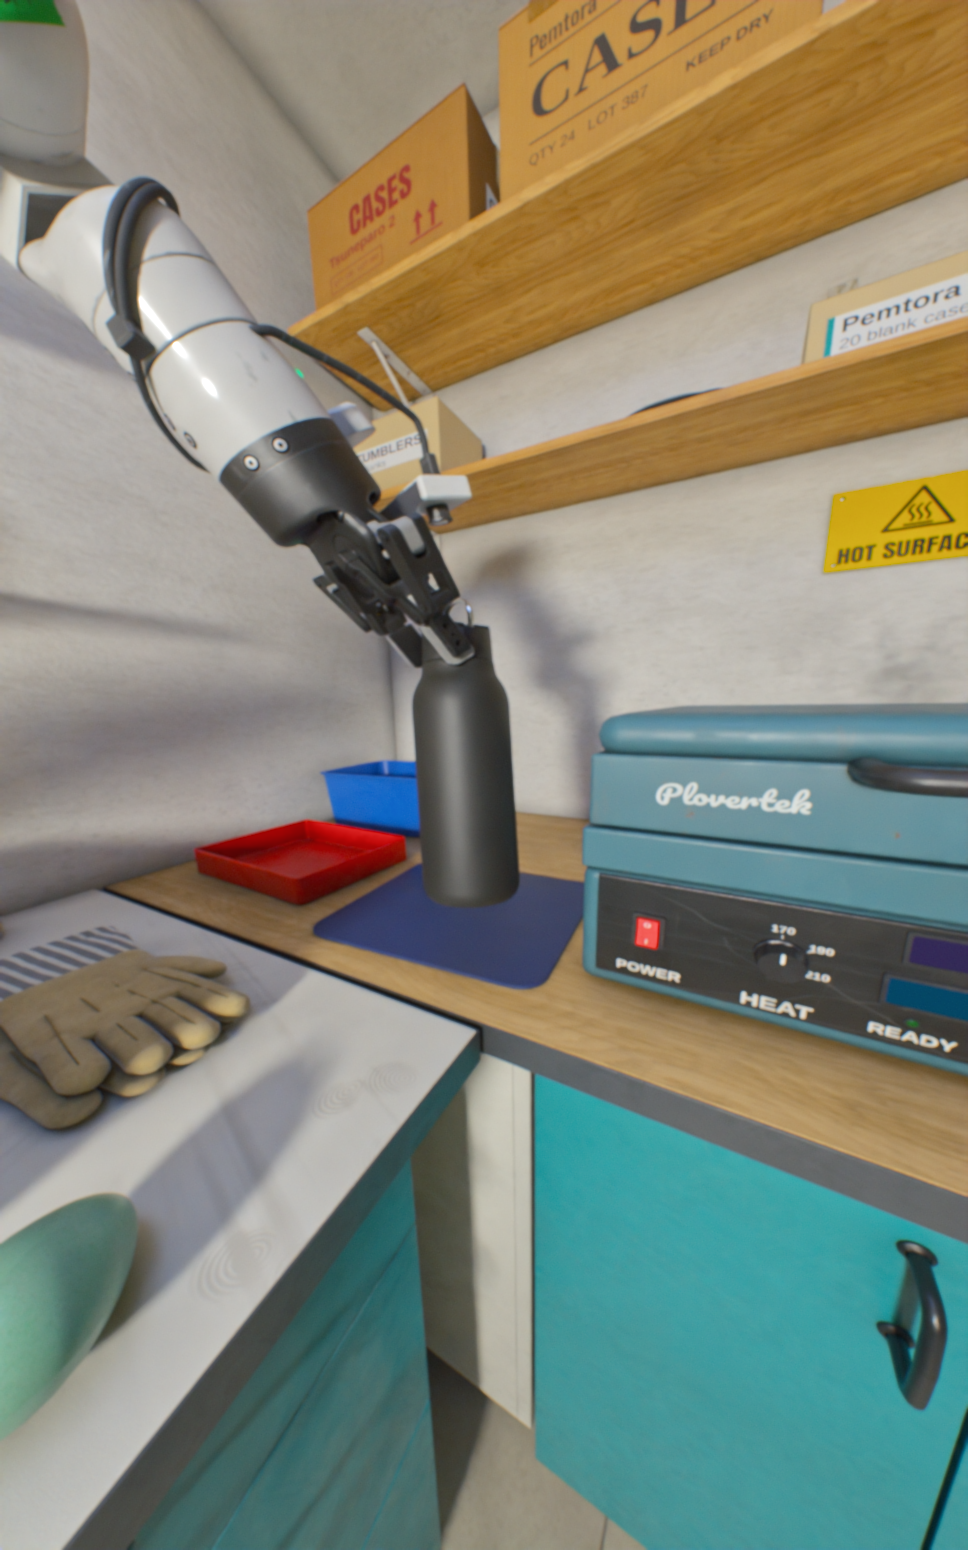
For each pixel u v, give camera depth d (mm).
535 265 661
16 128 174
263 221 760
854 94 478
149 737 681
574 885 612
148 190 181
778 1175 323
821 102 484
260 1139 265
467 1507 544
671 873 342
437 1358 667
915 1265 282
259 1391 248
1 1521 141
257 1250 211
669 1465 433
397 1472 385
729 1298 363
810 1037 337
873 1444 332
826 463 674
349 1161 251
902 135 514
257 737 834
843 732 280
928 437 620
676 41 492
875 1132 263
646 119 505
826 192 571
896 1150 252
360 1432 333
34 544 554
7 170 179
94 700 619
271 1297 196
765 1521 394
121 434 619
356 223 701
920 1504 325
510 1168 476
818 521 692
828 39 438
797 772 294
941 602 648
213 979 420
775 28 456
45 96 168
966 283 481
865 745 275
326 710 967
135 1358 176
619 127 529
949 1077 300
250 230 743
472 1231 528
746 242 632
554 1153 418
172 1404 165
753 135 512
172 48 630
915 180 559
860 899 289
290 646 877
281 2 654
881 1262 303
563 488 781
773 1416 367
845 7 423
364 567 269
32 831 576
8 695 546
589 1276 430
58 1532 139
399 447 799
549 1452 518
